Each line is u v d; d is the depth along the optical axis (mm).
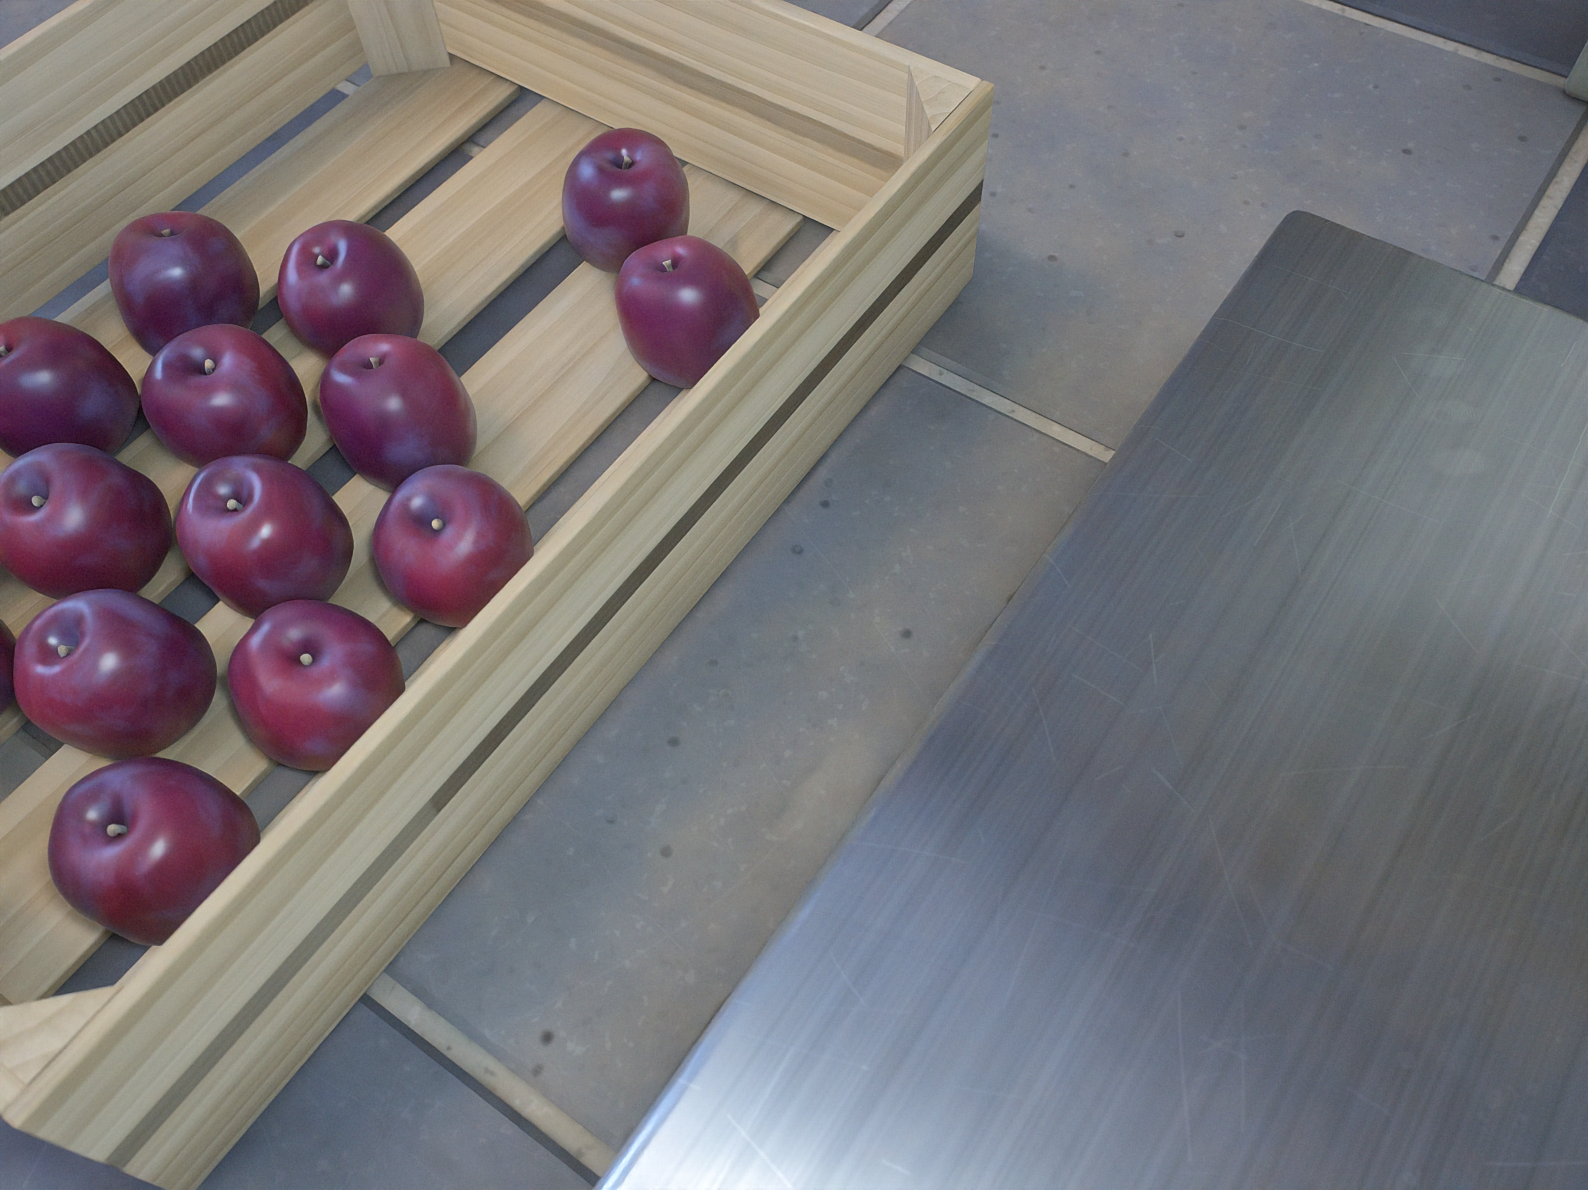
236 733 436
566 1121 377
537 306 536
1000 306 537
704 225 558
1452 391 402
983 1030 305
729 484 427
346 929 357
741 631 457
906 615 459
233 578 421
